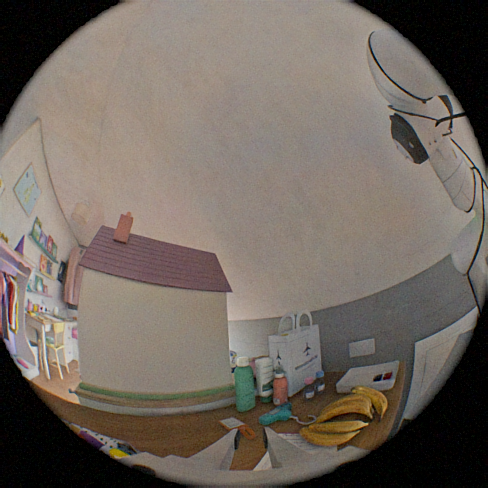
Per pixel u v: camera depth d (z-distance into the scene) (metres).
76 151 0.906
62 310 1.524
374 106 0.243
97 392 0.171
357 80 0.220
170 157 0.703
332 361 0.602
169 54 0.361
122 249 0.522
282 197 0.571
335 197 0.473
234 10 0.160
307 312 0.603
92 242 0.445
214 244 0.904
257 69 0.334
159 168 0.779
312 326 0.640
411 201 0.314
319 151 0.420
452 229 0.206
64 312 1.592
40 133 0.469
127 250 0.534
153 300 0.467
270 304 0.992
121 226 0.551
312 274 0.696
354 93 0.254
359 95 0.249
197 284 0.586
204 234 0.897
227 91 0.421
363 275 0.558
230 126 0.501
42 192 0.895
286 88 0.344
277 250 0.718
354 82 0.230
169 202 0.893
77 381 0.548
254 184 0.595
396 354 0.325
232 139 0.529
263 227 0.686
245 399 0.321
